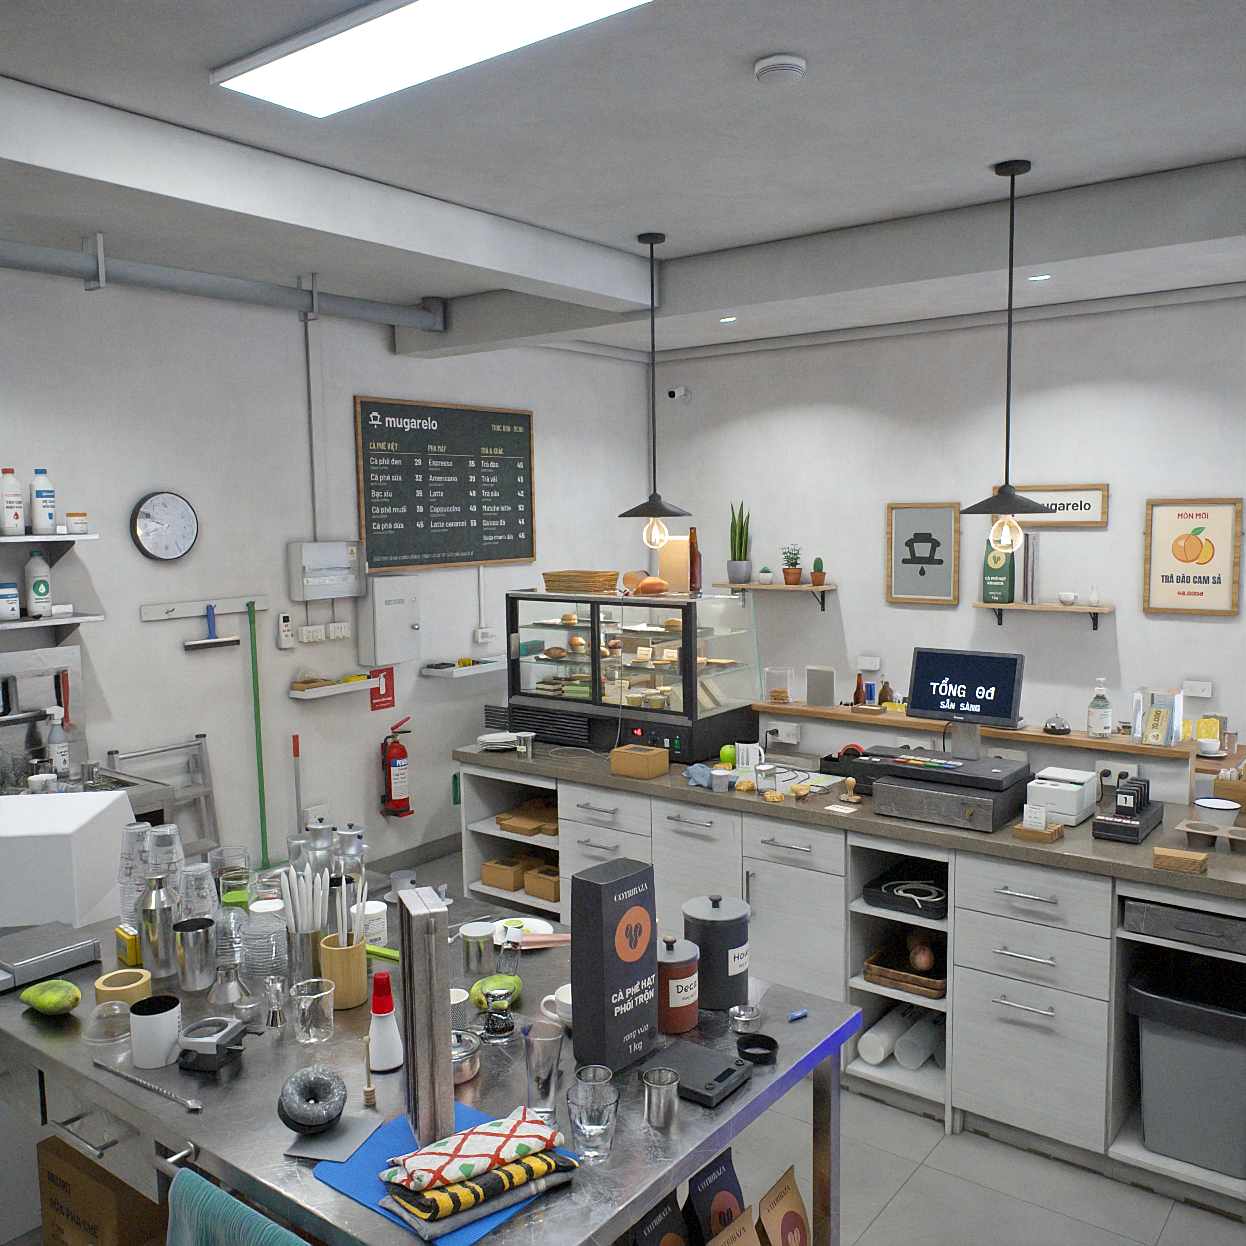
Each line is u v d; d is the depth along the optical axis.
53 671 4.227
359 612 5.359
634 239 4.080
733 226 3.912
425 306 5.121
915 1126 3.282
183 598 4.649
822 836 3.398
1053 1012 3.017
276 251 4.179
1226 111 2.826
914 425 6.096
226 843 4.868
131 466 4.442
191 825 4.729
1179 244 3.328
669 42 2.352
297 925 2.256
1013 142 3.044
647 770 3.798
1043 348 5.649
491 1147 1.573
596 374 6.733
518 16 2.151
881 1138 3.223
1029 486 5.731
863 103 2.729
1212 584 5.269
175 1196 1.608
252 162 2.976
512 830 4.244
